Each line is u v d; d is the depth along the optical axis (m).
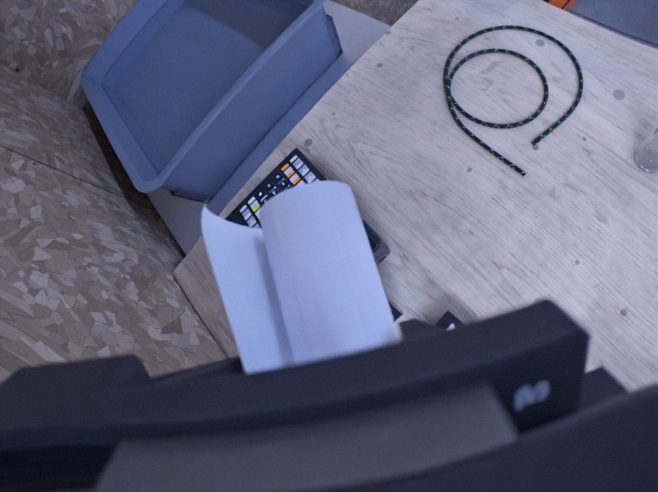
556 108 0.369
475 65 0.420
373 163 0.444
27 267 0.291
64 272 0.337
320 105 0.494
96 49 0.709
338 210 0.098
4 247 0.281
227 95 0.444
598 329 0.306
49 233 0.360
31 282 0.283
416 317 0.385
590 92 0.354
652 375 0.274
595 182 0.336
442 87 0.431
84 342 0.289
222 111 0.463
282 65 0.478
